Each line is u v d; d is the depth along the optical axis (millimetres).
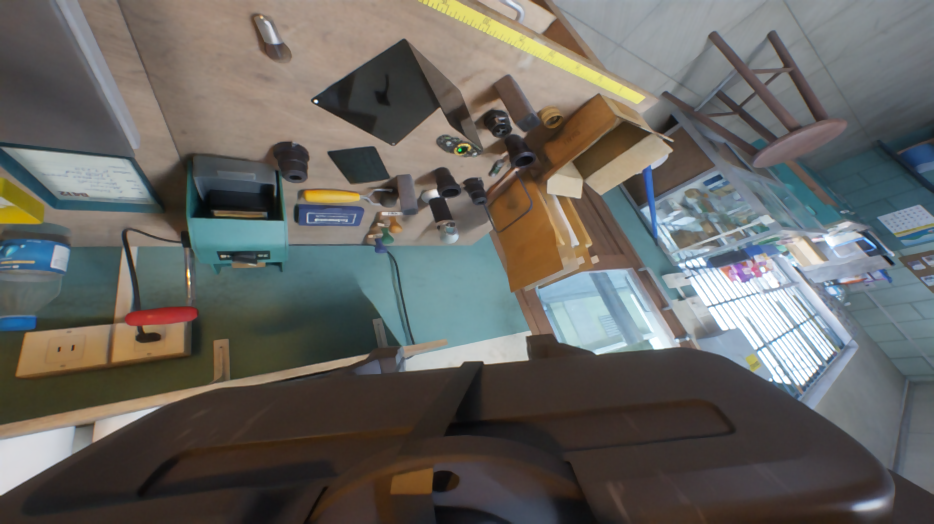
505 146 568
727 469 65
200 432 90
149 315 388
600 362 117
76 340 488
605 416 88
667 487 62
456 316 894
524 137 555
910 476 1701
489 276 1036
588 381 104
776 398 88
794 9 1205
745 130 2044
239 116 387
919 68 1798
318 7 295
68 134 316
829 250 2838
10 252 450
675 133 1672
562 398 95
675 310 1504
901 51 1607
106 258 589
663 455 70
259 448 85
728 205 2194
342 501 59
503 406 93
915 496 68
